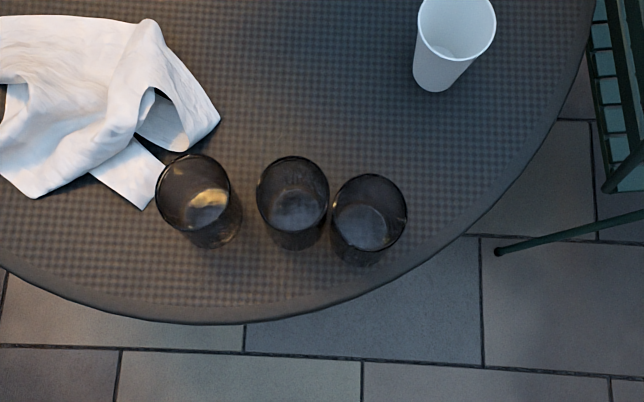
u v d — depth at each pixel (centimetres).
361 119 72.3
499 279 140.3
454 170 71.0
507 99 73.2
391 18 75.5
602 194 145.4
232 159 70.9
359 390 134.2
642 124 79.4
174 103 65.9
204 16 75.1
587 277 140.7
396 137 71.9
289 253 68.4
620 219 106.5
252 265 68.0
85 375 134.1
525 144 71.9
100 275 67.5
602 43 104.3
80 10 75.0
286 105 72.6
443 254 141.4
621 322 138.5
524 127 72.4
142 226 68.9
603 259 141.8
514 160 71.4
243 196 69.9
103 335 136.0
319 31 74.9
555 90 73.5
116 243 68.4
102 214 69.2
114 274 67.6
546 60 74.4
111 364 134.6
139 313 66.6
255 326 136.9
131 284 67.4
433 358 135.9
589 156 147.5
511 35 75.1
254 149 71.2
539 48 74.8
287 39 74.6
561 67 74.2
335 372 134.9
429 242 69.0
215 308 66.9
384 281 67.9
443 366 135.8
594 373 136.2
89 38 73.8
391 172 70.8
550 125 72.5
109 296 67.0
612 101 101.9
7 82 69.3
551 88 73.6
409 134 72.0
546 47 74.8
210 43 74.3
